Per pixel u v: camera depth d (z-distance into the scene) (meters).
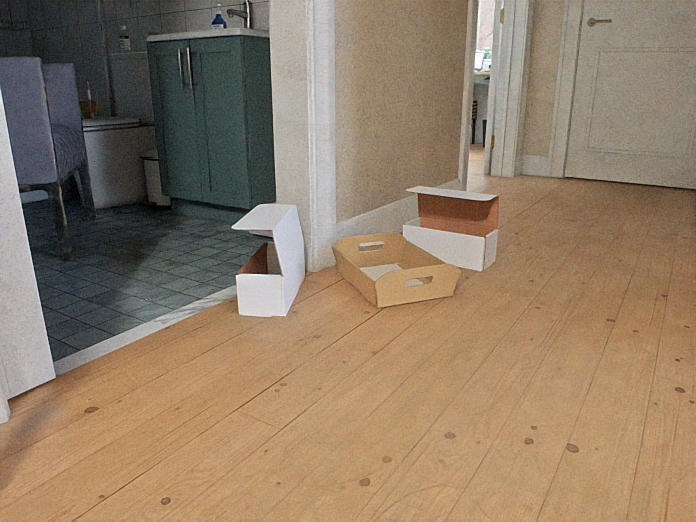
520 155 3.750
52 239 2.251
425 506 0.825
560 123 3.629
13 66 1.724
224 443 0.971
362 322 1.468
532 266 1.916
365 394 1.128
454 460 0.927
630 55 3.306
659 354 1.286
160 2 2.866
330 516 0.805
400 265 1.904
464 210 1.968
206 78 2.271
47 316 1.499
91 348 1.318
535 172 3.809
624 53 3.321
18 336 1.082
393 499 0.839
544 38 3.549
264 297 1.484
